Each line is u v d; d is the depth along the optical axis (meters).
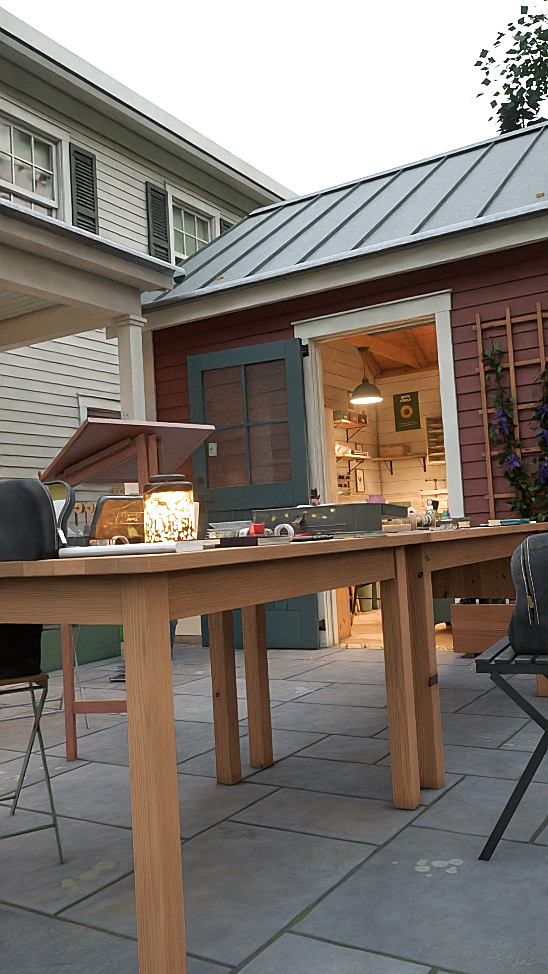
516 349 4.769
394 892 1.732
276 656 5.117
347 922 1.613
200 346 5.993
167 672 1.402
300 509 2.271
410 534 2.221
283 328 5.610
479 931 1.547
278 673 4.496
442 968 1.433
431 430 8.933
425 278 5.075
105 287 5.458
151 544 1.404
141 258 5.436
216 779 2.606
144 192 9.267
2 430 7.296
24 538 1.444
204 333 5.974
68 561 1.401
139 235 9.131
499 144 6.706
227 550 1.493
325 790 2.434
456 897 1.692
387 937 1.544
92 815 2.332
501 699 3.527
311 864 1.900
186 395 6.048
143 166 9.291
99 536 1.951
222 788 2.510
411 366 9.388
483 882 1.755
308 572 1.853
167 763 1.383
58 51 7.721
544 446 4.623
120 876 1.899
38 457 7.635
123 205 8.935
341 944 1.536
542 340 4.662
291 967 1.456
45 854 2.057
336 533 2.020
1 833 2.226
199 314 5.728
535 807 2.189
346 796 2.370
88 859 2.010
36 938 1.619
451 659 4.628
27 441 7.531
